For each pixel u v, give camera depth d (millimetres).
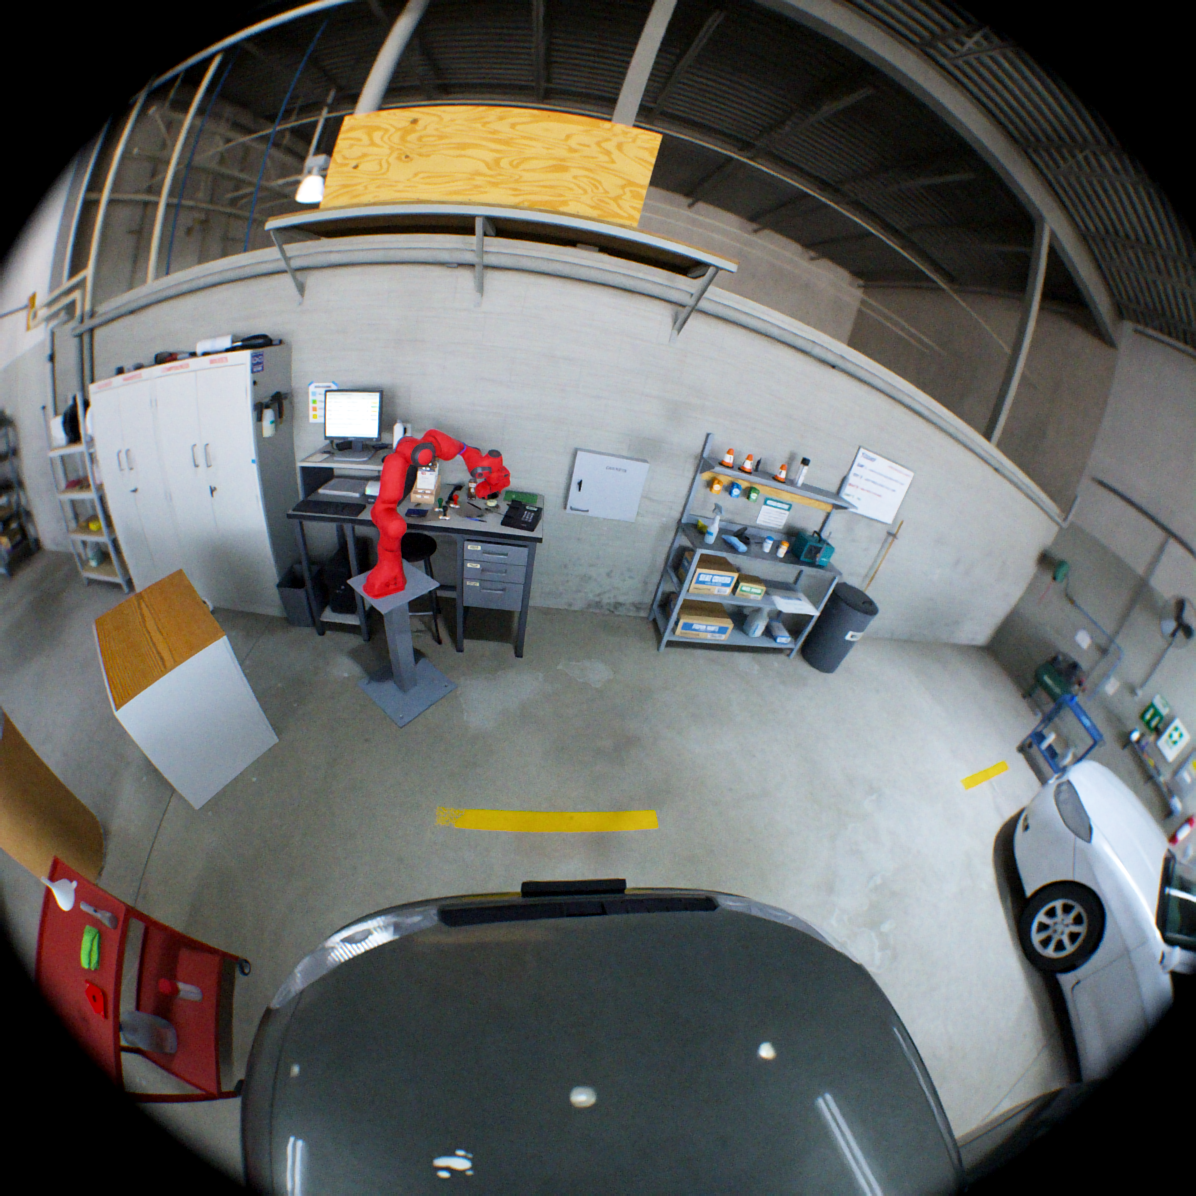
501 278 1781
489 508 2287
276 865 1150
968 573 3675
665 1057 501
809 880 1673
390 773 1739
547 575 2994
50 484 1305
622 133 1081
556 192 1262
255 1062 229
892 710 2990
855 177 3052
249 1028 508
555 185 1238
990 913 1363
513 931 775
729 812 1990
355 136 828
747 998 650
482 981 629
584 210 1336
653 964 737
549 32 1319
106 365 1138
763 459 2649
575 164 1177
